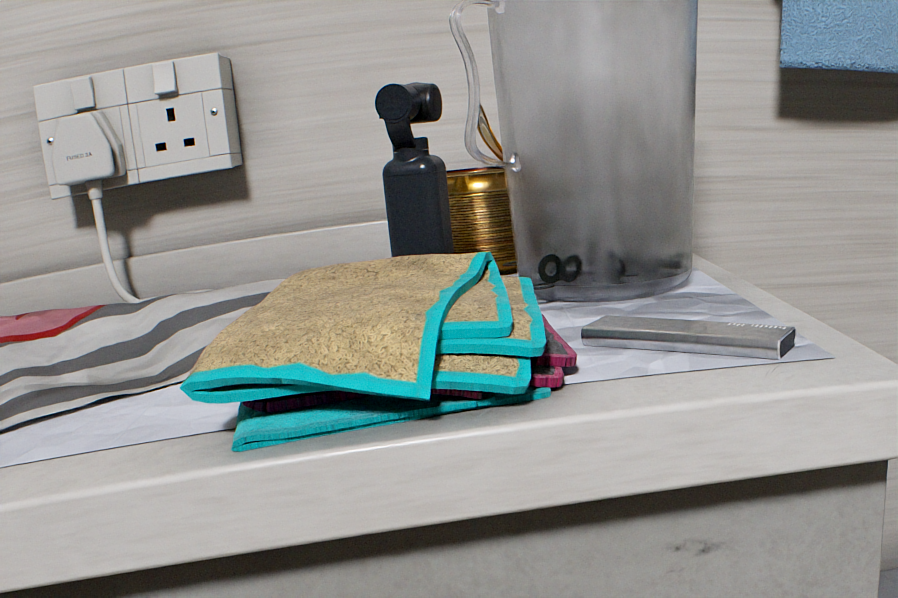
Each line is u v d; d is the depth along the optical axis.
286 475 0.293
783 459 0.355
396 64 0.603
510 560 0.363
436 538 0.348
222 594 0.328
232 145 0.564
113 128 0.516
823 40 0.624
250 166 0.600
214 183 0.595
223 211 0.607
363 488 0.305
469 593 0.364
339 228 0.630
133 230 0.588
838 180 0.757
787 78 0.702
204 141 0.544
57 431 0.329
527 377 0.324
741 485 0.383
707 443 0.341
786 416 0.347
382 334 0.302
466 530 0.351
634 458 0.334
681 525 0.382
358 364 0.296
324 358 0.293
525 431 0.316
